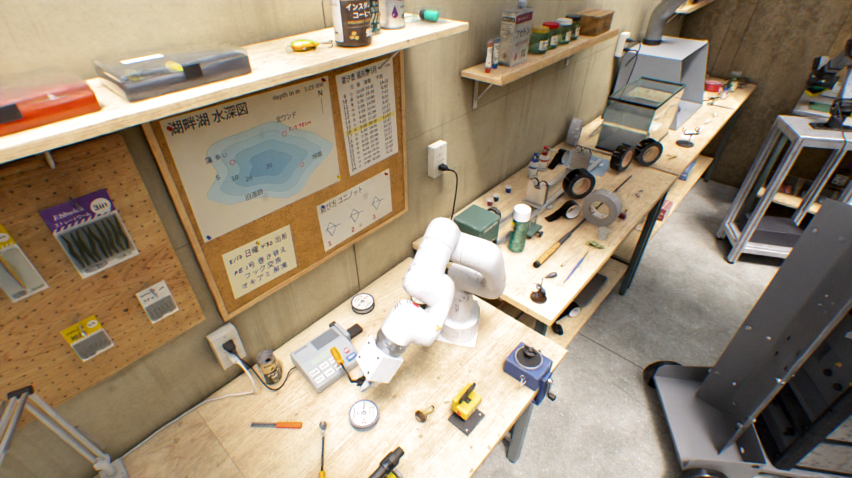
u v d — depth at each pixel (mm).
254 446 1113
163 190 910
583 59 2197
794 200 2900
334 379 1251
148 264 927
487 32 1515
